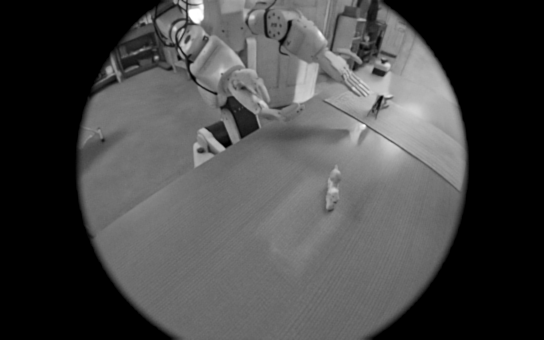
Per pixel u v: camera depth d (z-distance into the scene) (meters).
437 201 0.326
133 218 0.282
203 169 0.364
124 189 1.217
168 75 2.719
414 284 0.223
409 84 0.776
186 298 0.211
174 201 0.310
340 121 0.504
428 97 0.695
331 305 0.213
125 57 2.520
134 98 2.188
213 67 0.347
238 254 0.256
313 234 0.280
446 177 0.368
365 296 0.219
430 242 0.267
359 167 0.384
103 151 1.483
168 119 1.839
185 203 0.309
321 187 0.344
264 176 0.357
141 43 2.775
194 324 0.191
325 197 0.329
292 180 0.353
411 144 0.445
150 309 0.194
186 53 0.363
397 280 0.230
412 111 0.582
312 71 1.872
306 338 0.187
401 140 0.454
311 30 0.436
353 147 0.428
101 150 1.492
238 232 0.279
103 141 1.571
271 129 0.465
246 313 0.205
